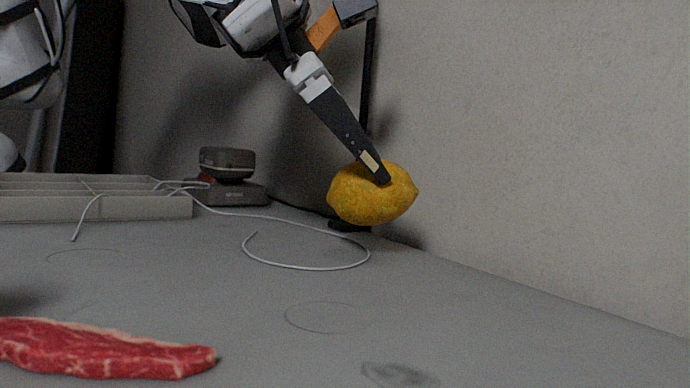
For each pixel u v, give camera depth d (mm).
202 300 352
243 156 794
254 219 698
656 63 391
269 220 700
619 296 415
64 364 231
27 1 755
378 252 553
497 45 522
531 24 487
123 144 2282
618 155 416
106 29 2157
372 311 359
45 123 3390
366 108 661
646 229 397
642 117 400
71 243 480
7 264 395
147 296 350
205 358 247
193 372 242
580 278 444
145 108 1903
